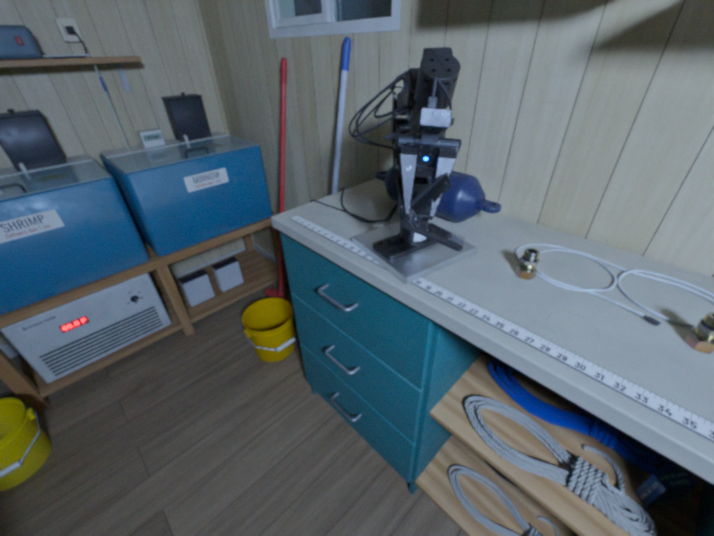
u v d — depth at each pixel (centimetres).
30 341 135.4
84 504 114.2
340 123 120.0
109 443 131.8
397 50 99.2
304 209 100.3
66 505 114.0
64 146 154.1
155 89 169.9
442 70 47.7
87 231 131.2
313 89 132.8
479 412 84.7
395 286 67.5
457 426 84.6
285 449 128.3
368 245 77.2
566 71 72.1
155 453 128.1
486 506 101.9
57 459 127.1
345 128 128.6
